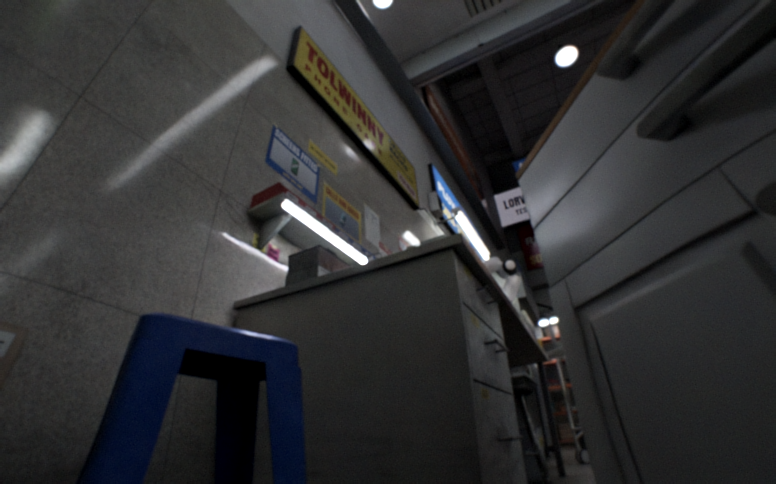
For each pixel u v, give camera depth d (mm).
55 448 729
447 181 5374
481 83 9216
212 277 1277
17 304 745
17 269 763
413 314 883
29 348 741
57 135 918
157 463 897
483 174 10326
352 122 2696
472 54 4930
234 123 1620
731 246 316
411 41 4439
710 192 332
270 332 1137
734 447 303
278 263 1618
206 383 1117
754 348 292
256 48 1953
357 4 3411
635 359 405
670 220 373
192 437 1009
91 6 1113
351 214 2367
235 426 747
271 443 508
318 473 822
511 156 11650
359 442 804
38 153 865
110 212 1001
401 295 927
